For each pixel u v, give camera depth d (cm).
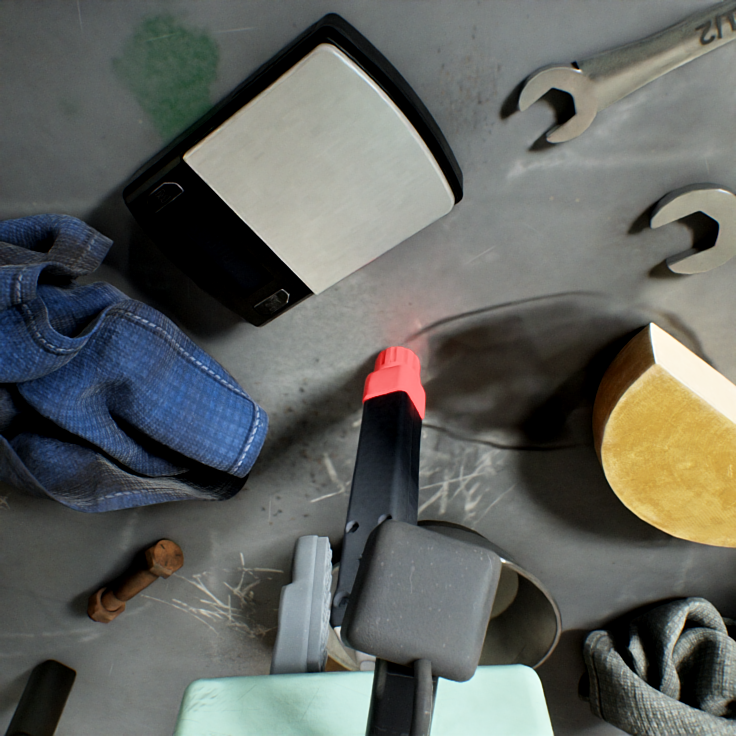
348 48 28.2
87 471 37.9
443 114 31.1
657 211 32.4
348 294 36.7
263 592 51.5
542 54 29.5
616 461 38.0
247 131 29.6
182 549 49.4
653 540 45.4
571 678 54.7
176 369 37.6
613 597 48.9
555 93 30.3
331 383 40.1
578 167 32.0
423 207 30.9
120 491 37.4
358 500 31.5
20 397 36.1
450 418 40.9
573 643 52.2
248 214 31.7
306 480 44.6
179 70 30.9
